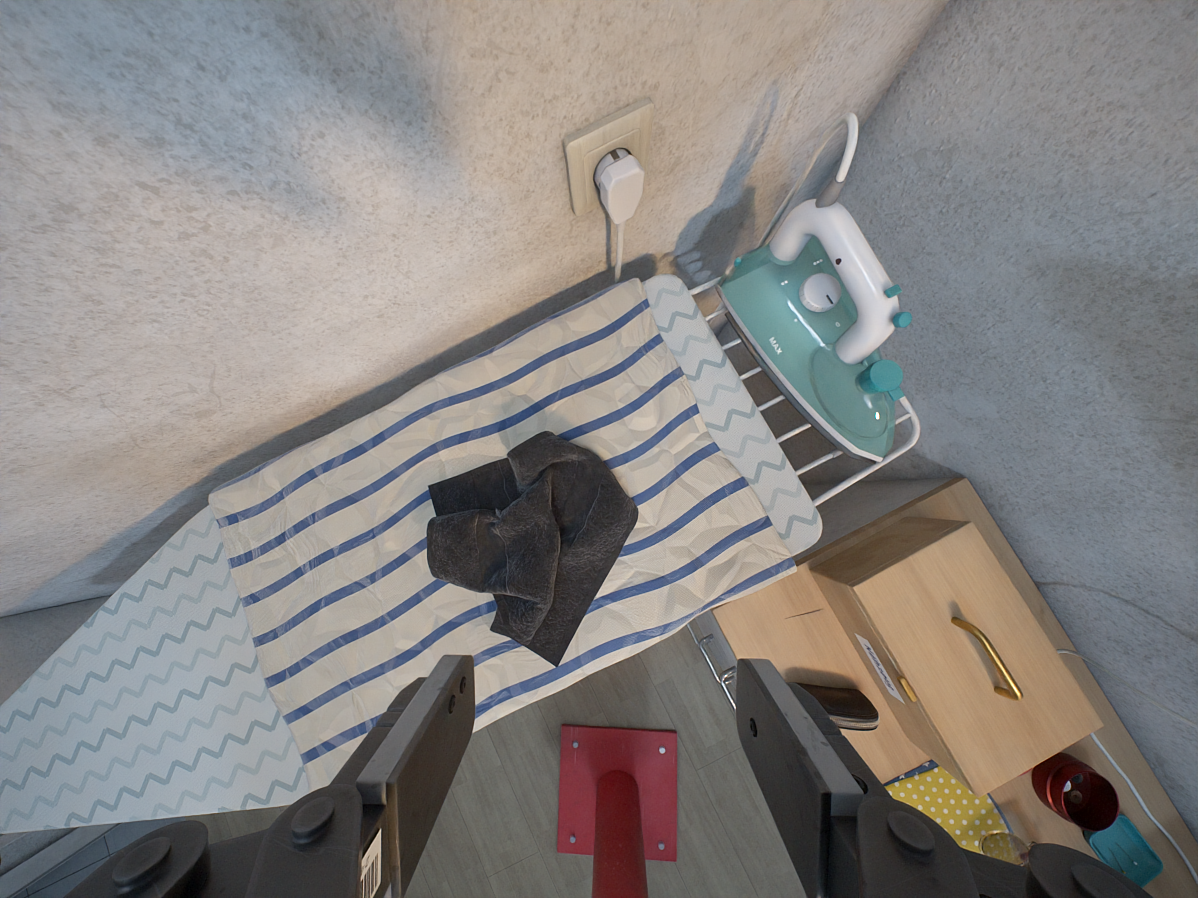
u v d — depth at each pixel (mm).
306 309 336
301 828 51
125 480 435
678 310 466
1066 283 371
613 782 1168
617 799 1101
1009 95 346
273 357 370
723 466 437
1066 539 484
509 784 1242
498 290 441
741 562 422
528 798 1234
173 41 166
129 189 205
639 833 1022
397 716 79
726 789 1207
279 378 402
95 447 366
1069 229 352
